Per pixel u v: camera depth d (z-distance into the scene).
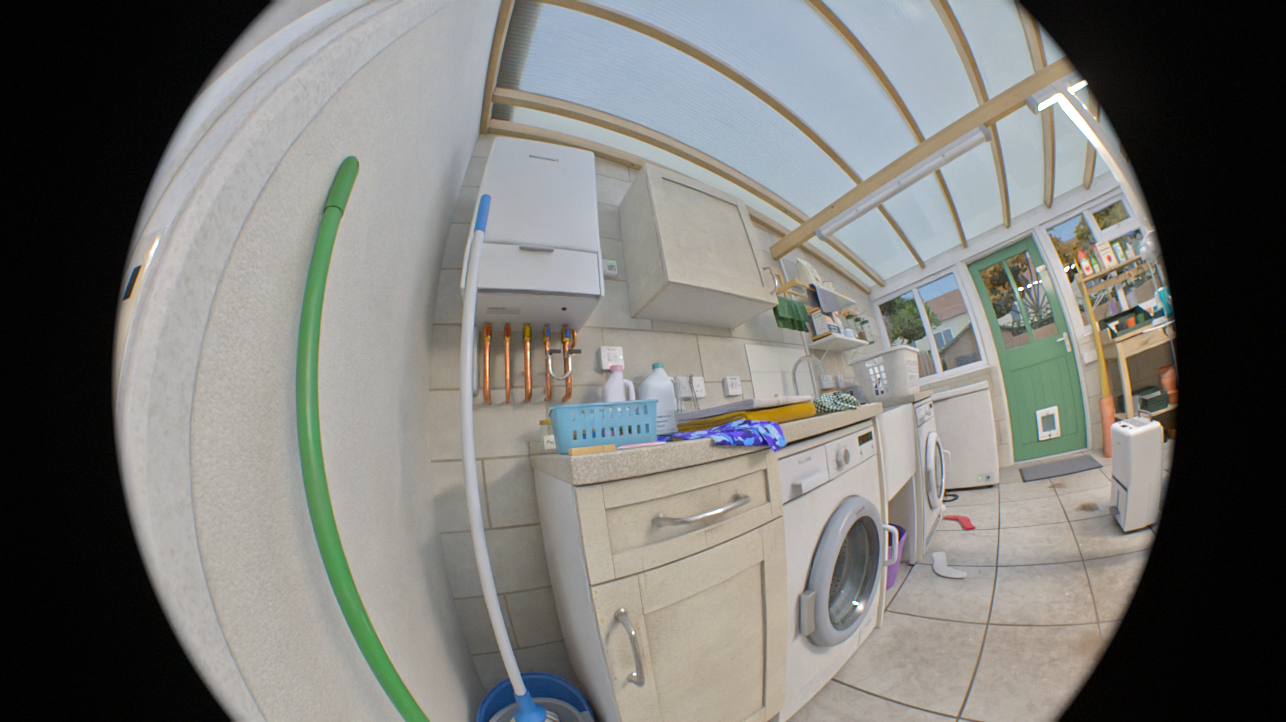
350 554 0.230
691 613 0.396
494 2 0.392
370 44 0.103
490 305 0.752
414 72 0.247
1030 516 0.671
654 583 0.377
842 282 2.394
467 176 0.985
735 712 0.371
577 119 1.096
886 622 0.692
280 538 0.115
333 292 0.241
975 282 1.664
